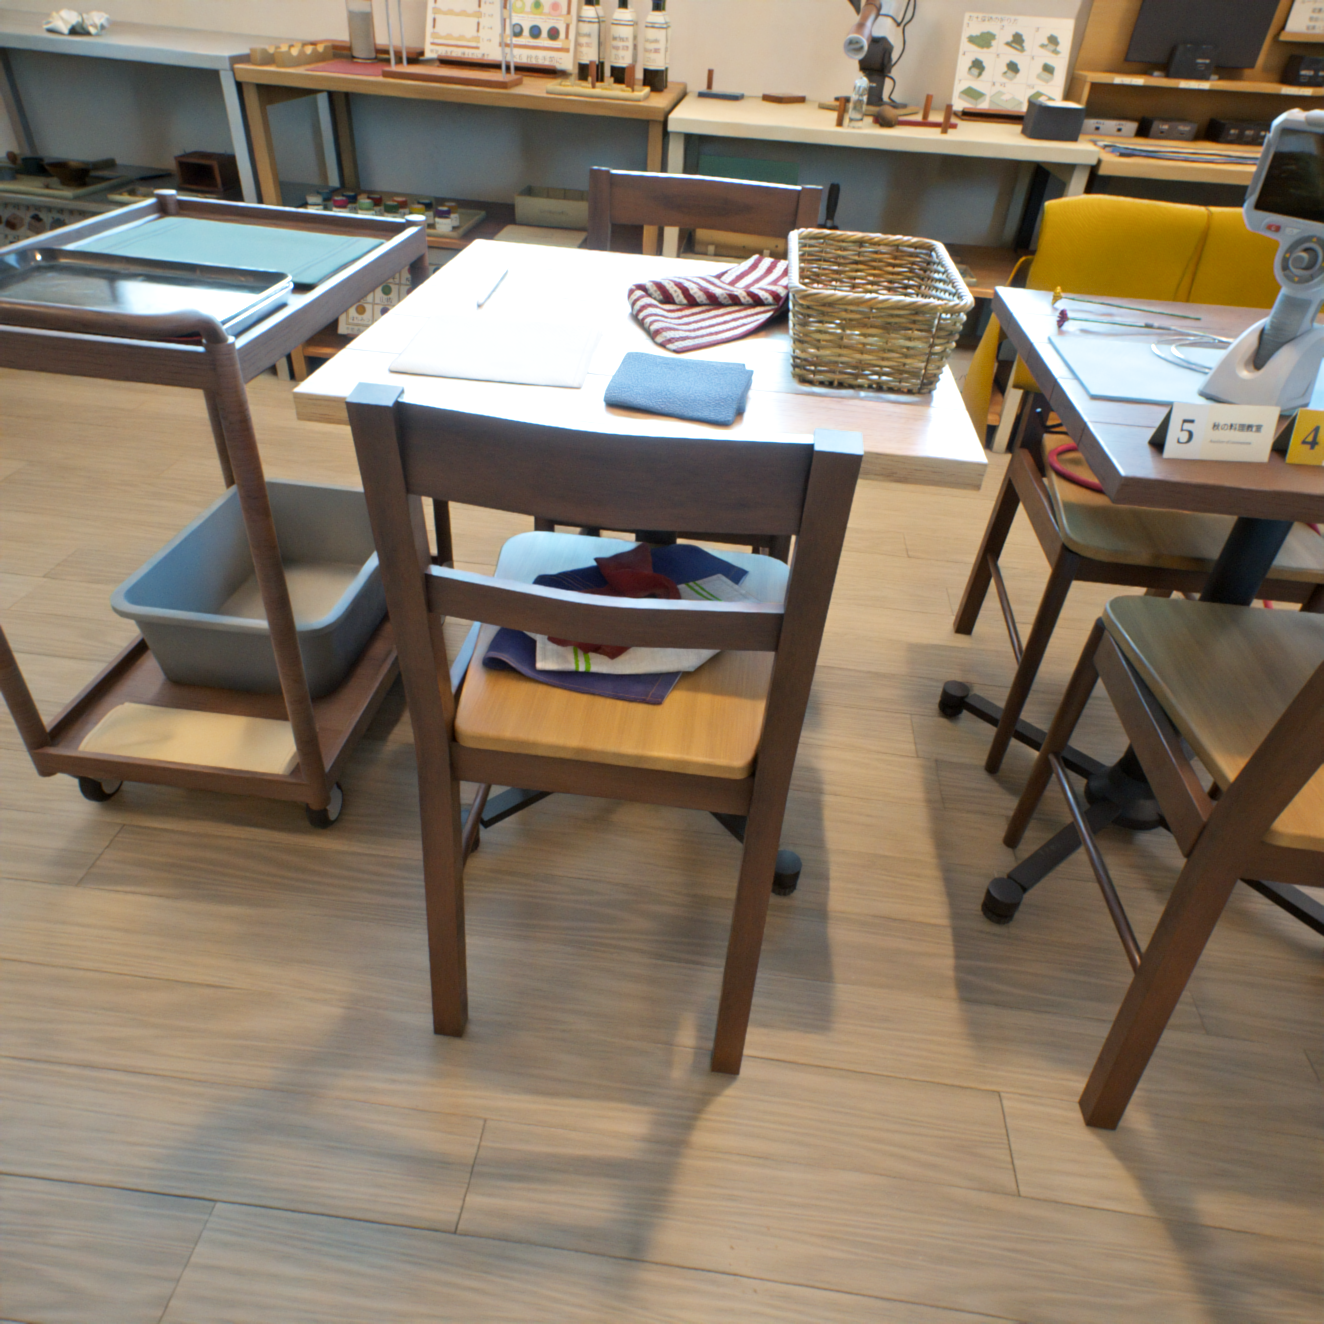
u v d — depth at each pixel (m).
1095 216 1.458
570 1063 1.130
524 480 0.698
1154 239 1.475
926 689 1.783
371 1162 1.024
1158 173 2.274
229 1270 0.936
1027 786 1.389
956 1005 1.228
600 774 0.943
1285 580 1.355
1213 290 1.505
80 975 1.187
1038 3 2.627
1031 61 2.576
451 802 0.968
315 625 1.348
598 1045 1.151
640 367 0.969
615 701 0.973
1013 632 1.578
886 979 1.253
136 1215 0.972
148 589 1.438
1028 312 1.283
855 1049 1.167
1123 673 1.128
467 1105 1.081
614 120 2.897
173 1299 0.915
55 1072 1.086
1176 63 2.562
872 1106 1.111
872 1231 1.000
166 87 2.986
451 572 0.797
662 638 0.790
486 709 0.950
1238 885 1.430
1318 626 1.183
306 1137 1.042
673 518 0.703
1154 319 1.289
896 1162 1.061
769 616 0.780
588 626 0.785
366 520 1.720
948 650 1.893
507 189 3.043
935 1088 1.135
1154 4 2.519
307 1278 0.934
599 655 1.030
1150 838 1.498
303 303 1.077
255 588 1.685
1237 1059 1.193
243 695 1.448
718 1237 0.985
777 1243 0.984
